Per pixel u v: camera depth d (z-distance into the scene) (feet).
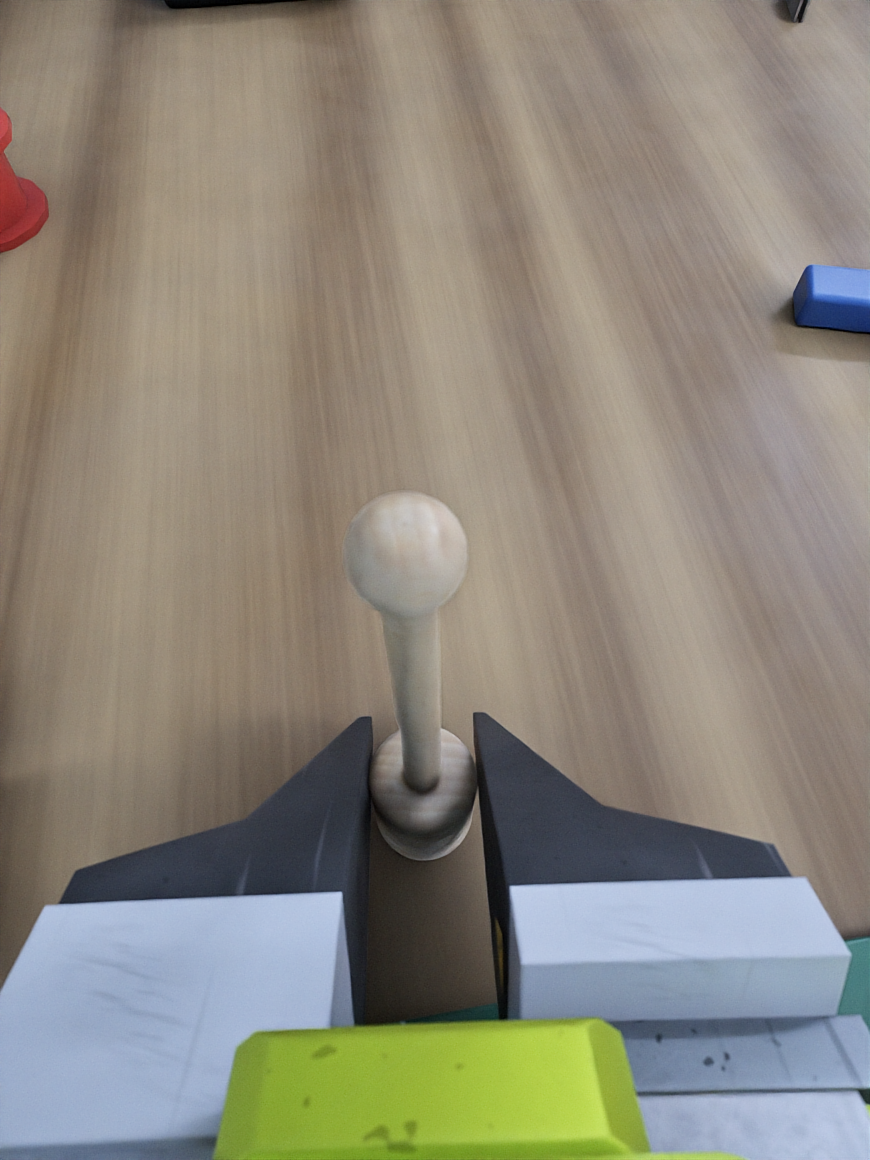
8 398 0.755
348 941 0.343
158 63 1.070
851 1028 0.304
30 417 0.742
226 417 0.741
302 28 1.117
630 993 0.302
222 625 0.626
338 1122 0.211
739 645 0.613
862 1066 0.291
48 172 0.944
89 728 0.582
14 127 0.992
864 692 0.592
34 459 0.716
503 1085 0.218
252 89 1.036
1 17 1.134
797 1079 0.288
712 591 0.638
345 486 0.697
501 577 0.647
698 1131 0.247
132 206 0.909
